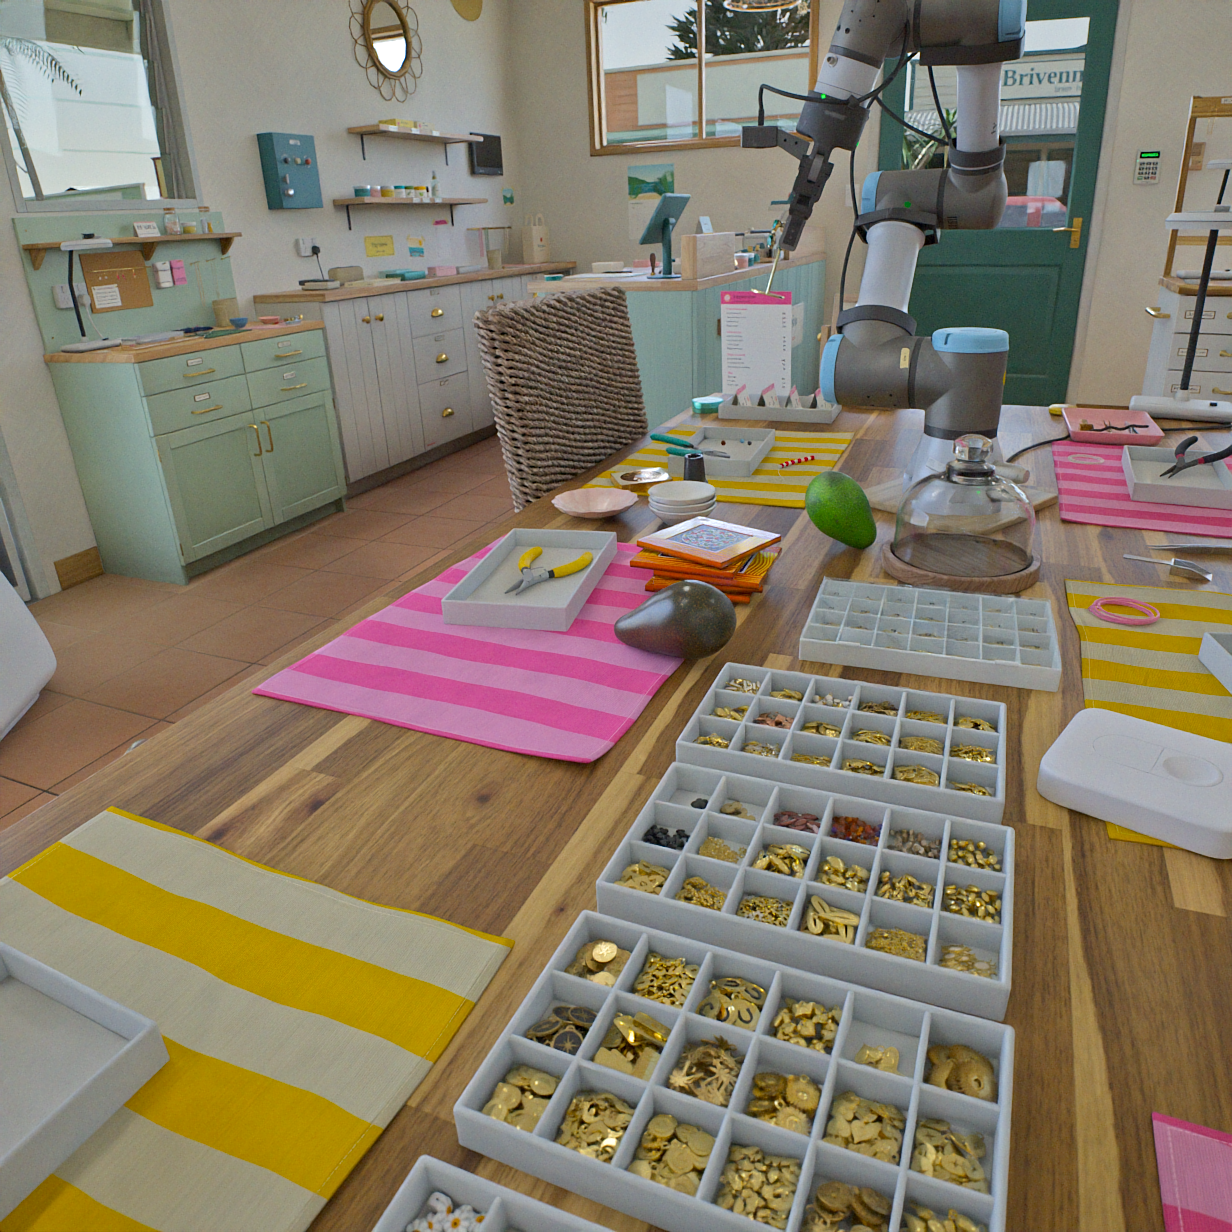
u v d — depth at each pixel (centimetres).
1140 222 437.3
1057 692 68.0
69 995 41.6
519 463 126.7
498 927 47.5
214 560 321.6
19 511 287.9
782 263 398.8
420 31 446.6
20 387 283.0
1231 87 400.9
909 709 65.3
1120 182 434.1
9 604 216.8
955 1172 32.6
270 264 376.3
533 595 88.9
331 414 360.5
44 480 295.1
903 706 63.0
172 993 43.6
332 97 396.0
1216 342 253.4
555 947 46.0
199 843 53.9
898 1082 35.6
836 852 50.1
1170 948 43.7
